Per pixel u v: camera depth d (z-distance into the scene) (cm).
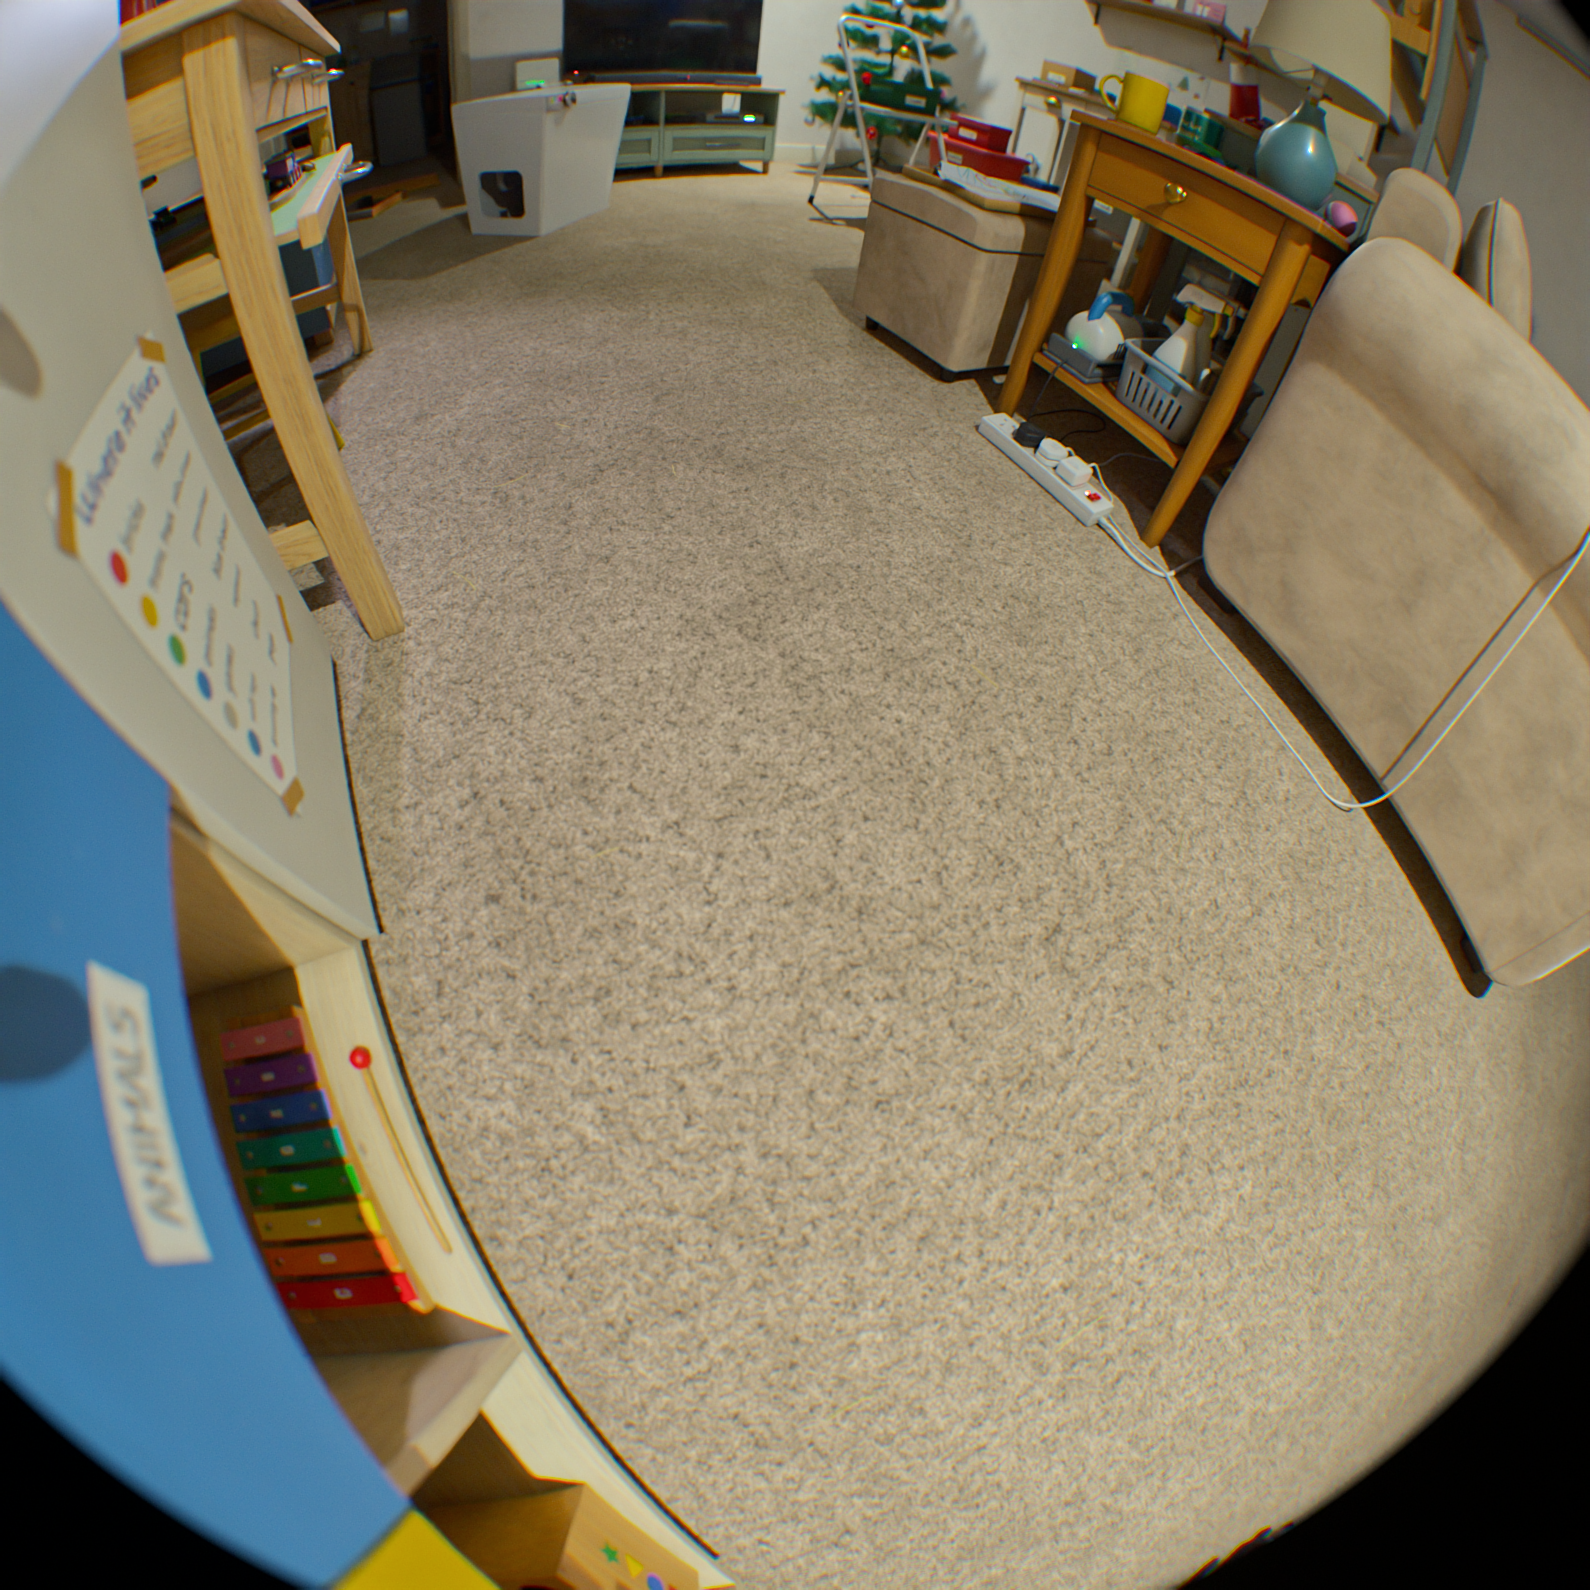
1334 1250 25.1
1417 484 46.2
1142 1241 33.6
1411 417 43.8
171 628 27.0
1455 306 32.8
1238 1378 17.6
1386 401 46.5
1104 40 166.0
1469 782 44.5
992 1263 34.5
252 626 40.3
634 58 206.6
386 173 297.2
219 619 34.3
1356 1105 37.2
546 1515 10.7
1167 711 73.3
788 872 58.4
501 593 77.7
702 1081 45.7
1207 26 116.5
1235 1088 42.5
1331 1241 26.2
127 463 23.9
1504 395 29.8
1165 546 95.8
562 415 104.2
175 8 15.0
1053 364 100.4
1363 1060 40.8
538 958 51.2
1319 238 51.4
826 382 117.4
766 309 139.4
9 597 12.9
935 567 86.3
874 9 188.8
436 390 109.2
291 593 53.0
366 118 316.7
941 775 66.0
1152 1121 41.8
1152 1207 35.8
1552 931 27.3
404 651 70.9
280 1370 6.9
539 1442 17.9
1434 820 50.2
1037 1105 44.2
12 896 9.5
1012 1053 47.6
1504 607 37.4
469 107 144.0
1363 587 57.6
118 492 22.7
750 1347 29.9
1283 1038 45.1
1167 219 67.6
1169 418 86.3
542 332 125.9
